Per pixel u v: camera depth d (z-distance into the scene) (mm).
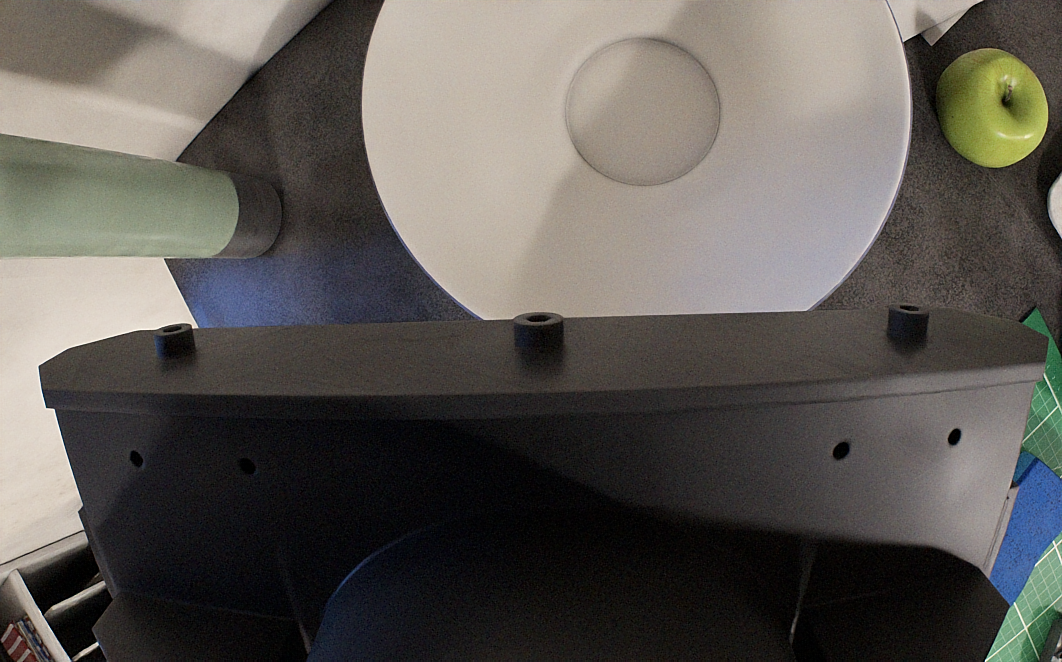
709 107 386
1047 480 332
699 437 61
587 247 381
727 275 354
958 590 64
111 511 64
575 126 403
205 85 426
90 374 55
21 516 861
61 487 913
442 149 377
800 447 62
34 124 314
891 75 291
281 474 62
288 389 52
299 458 62
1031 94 288
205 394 50
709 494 63
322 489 63
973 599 62
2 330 456
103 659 1483
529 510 63
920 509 64
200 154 470
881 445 62
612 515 62
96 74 327
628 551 57
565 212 390
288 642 64
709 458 62
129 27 316
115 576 67
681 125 390
